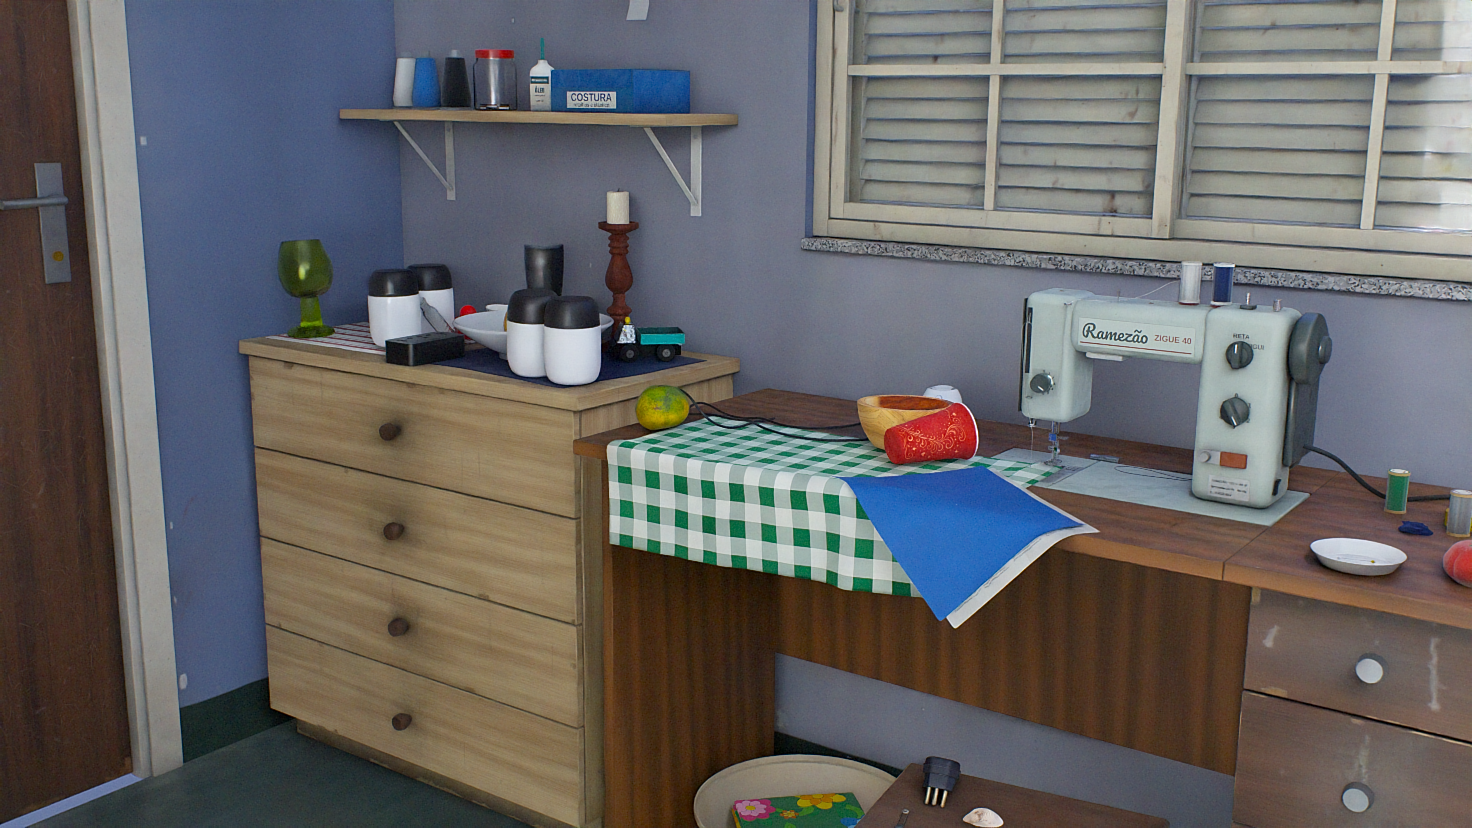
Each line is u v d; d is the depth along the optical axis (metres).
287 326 2.825
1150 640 2.122
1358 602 1.490
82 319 2.508
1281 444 1.760
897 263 2.355
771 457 2.004
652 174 2.619
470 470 2.393
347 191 2.900
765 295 2.518
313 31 2.785
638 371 2.410
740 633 2.459
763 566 1.926
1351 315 1.960
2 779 2.500
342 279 2.919
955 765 1.656
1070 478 1.910
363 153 2.920
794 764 2.476
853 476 1.907
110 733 2.657
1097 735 2.198
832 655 2.463
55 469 2.503
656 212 2.628
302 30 2.765
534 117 2.495
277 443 2.687
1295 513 1.756
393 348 2.454
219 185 2.663
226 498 2.764
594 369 2.284
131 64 2.493
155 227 2.569
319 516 2.650
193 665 2.753
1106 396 2.183
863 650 2.424
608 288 2.582
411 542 2.511
